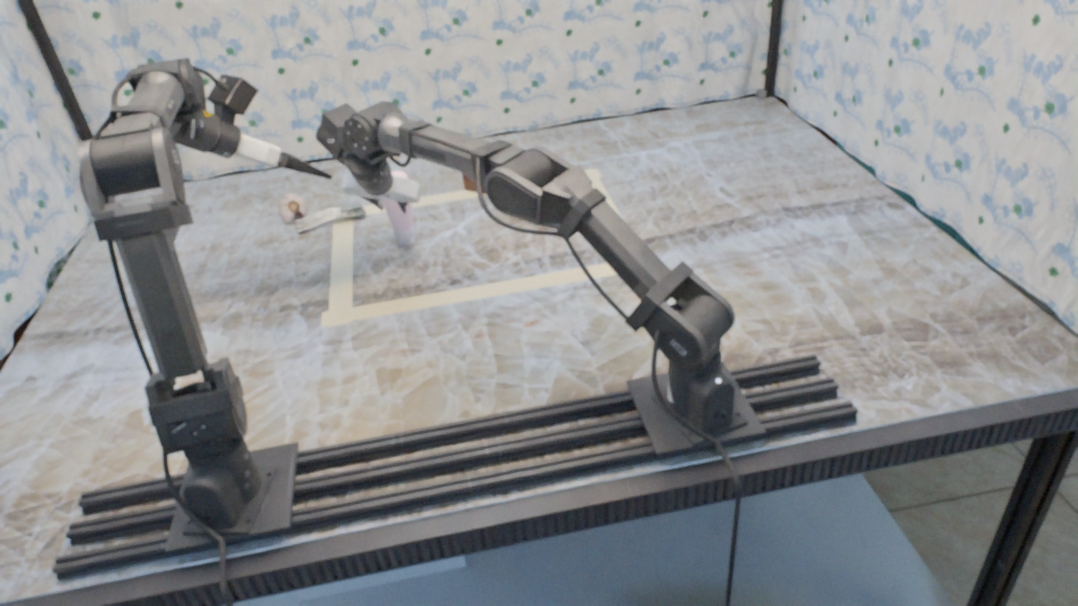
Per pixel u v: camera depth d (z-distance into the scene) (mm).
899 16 1369
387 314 1258
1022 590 1728
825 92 1662
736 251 1328
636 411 1030
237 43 1612
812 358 1059
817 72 1668
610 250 914
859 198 1442
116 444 1058
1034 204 1130
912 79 1357
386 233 1477
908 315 1149
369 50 1672
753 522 1654
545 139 1776
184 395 890
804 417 968
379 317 1253
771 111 1803
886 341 1105
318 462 988
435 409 1064
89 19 1535
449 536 903
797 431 972
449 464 960
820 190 1478
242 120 1699
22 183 1406
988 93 1195
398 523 914
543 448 977
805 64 1703
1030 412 977
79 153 784
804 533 1622
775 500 1697
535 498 927
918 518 1903
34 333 1295
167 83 974
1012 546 1216
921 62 1331
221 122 1130
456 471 968
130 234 774
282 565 878
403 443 992
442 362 1146
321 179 1697
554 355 1139
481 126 1804
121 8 1541
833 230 1358
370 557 893
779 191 1488
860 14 1484
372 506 908
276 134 1739
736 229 1387
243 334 1245
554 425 1020
